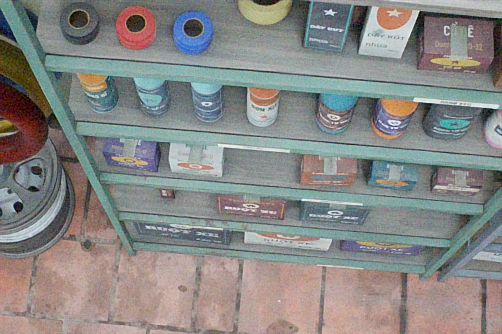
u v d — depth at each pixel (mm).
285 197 2297
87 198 3191
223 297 3098
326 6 1484
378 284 3121
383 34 1555
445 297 3112
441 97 1620
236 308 3091
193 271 3122
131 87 1979
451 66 1611
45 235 3075
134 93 1975
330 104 1810
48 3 1658
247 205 2550
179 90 1979
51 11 1654
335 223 2664
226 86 1984
